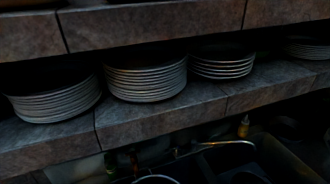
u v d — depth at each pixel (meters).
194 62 0.561
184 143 0.997
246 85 0.537
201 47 0.629
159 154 0.972
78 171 0.837
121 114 0.442
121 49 0.539
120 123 0.418
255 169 1.214
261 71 0.611
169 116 0.459
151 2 0.318
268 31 0.815
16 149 0.362
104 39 0.313
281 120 1.149
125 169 0.914
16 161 0.376
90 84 0.430
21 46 0.277
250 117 1.087
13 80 0.427
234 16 0.375
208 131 1.015
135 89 0.444
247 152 1.171
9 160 0.370
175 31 0.349
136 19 0.314
